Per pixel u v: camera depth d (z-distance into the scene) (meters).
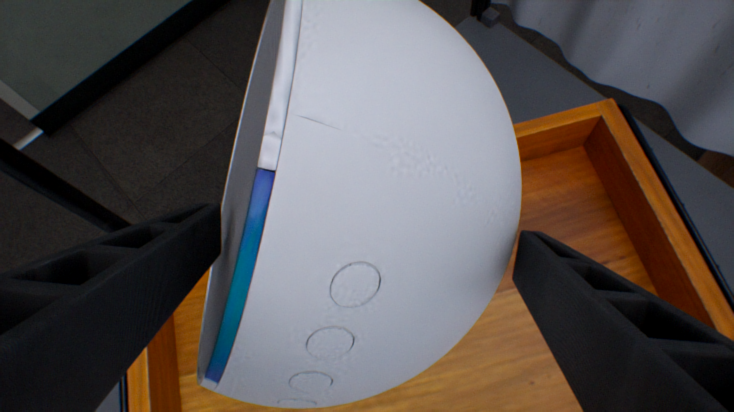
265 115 0.075
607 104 0.307
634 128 0.298
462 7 1.646
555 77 0.645
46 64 1.451
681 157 0.581
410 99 0.074
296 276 0.070
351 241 0.070
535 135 0.309
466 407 0.283
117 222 0.431
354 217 0.070
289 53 0.072
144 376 0.271
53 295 0.054
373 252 0.071
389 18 0.080
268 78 0.083
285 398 0.087
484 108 0.085
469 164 0.079
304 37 0.073
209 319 0.106
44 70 1.459
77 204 0.382
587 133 0.325
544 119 0.308
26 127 1.649
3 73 1.379
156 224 0.082
